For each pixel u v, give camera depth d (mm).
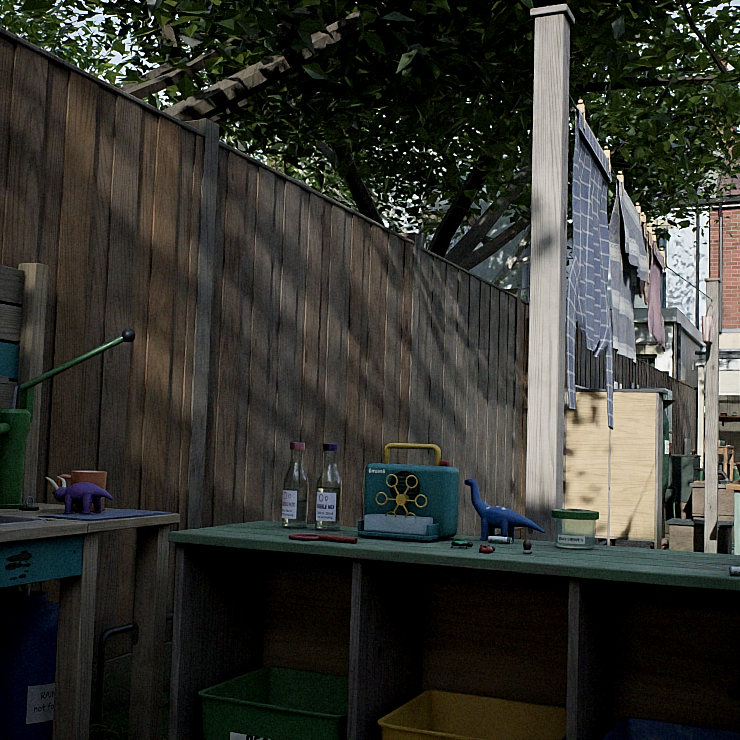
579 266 2906
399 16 3974
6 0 12231
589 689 1788
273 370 3684
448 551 1856
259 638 2335
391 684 2020
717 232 18731
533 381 2554
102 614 2789
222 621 2190
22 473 2294
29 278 2459
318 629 2291
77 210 2699
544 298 2559
